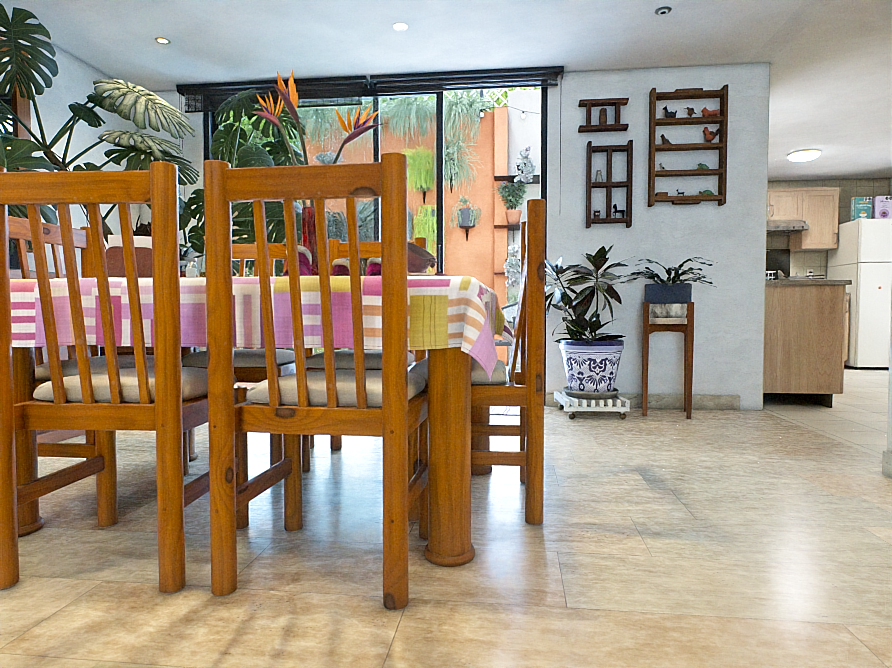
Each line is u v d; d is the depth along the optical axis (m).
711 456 2.616
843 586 1.380
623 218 3.816
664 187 3.858
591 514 1.869
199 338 1.532
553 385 3.996
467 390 1.498
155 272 1.310
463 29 3.306
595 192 3.911
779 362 3.959
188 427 1.418
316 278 1.497
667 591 1.355
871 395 4.514
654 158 3.771
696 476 2.299
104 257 1.362
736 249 3.820
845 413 3.718
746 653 1.109
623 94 3.865
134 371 1.628
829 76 3.968
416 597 1.327
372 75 3.946
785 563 1.506
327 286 1.309
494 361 1.430
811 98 4.378
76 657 1.097
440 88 3.936
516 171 5.589
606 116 3.826
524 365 2.177
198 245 3.657
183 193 4.256
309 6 3.056
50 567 1.483
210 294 1.298
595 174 3.907
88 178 1.324
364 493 2.085
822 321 3.916
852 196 7.042
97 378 1.481
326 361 1.343
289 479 1.707
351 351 2.408
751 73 3.766
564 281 3.649
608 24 3.248
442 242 4.079
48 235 2.106
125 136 3.129
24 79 2.893
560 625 1.208
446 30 3.317
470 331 1.397
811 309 3.921
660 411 3.794
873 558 1.536
